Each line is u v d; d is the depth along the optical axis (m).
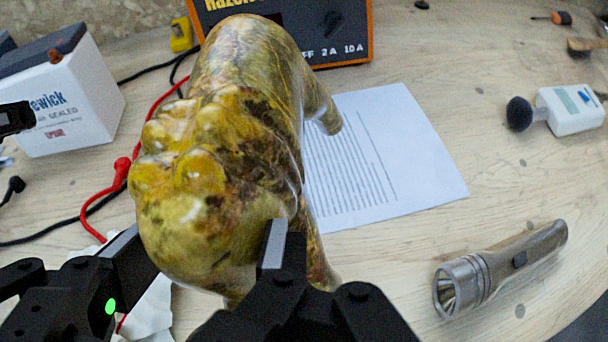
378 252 0.243
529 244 0.154
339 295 0.067
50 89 0.392
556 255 0.149
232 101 0.111
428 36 0.401
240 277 0.115
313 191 0.304
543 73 0.269
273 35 0.144
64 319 0.068
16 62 0.395
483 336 0.155
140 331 0.245
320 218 0.283
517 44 0.324
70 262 0.099
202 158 0.099
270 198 0.115
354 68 0.403
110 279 0.101
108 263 0.103
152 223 0.105
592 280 0.098
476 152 0.259
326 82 0.401
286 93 0.133
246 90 0.116
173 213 0.101
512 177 0.222
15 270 0.094
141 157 0.116
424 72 0.357
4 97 0.407
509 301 0.159
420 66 0.366
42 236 0.377
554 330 0.110
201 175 0.097
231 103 0.111
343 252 0.256
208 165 0.099
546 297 0.135
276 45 0.141
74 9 0.657
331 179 0.306
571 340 0.376
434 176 0.264
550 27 0.312
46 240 0.371
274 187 0.117
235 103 0.112
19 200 0.437
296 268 0.090
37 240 0.375
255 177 0.112
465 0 0.441
